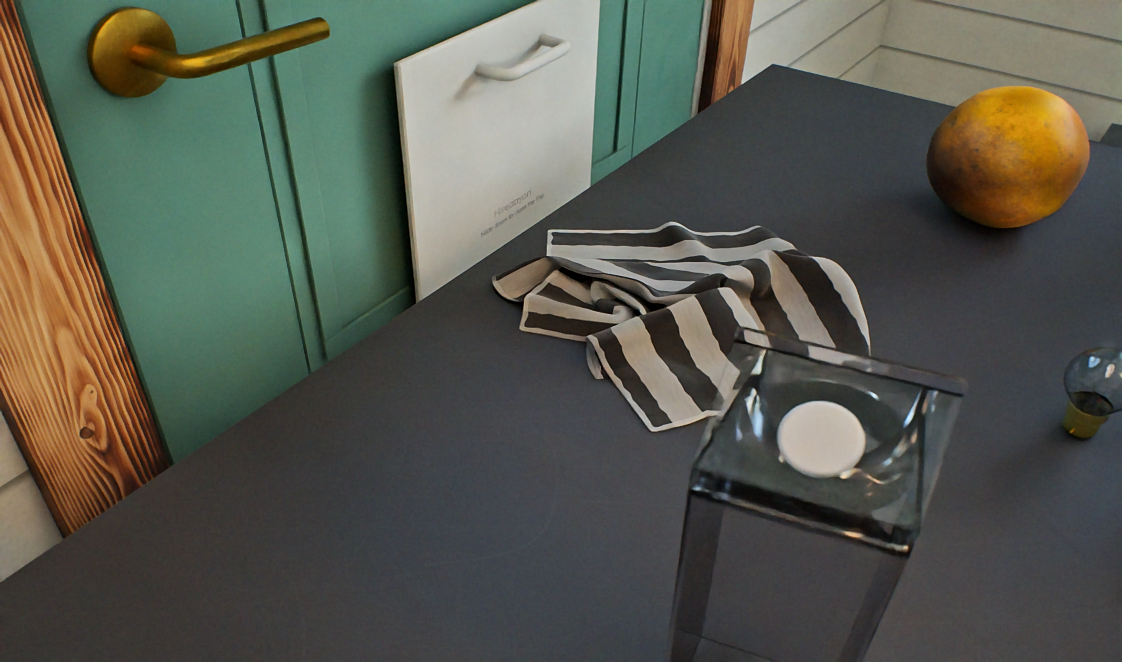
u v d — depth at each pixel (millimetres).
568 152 1158
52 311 679
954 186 848
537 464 640
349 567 571
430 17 905
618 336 711
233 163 786
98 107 670
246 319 869
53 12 617
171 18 688
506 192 1084
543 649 530
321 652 526
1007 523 609
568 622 544
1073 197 938
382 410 679
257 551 579
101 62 650
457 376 709
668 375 702
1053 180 824
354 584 562
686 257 831
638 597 559
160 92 705
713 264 805
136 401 774
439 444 653
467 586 562
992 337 760
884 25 2030
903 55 2048
